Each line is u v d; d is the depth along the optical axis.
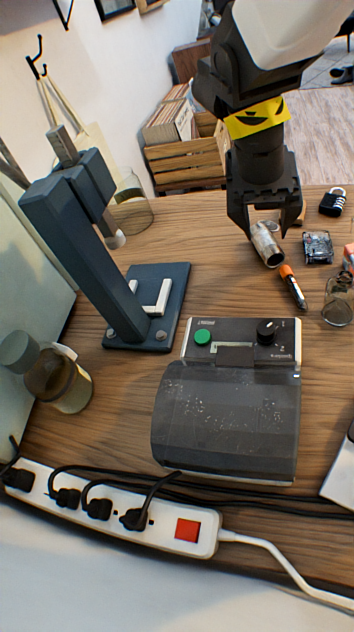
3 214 0.360
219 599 0.195
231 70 0.212
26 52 0.707
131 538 0.267
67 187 0.267
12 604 0.134
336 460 0.282
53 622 0.128
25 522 0.290
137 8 1.306
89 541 0.294
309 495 0.279
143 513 0.259
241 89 0.229
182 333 0.442
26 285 0.408
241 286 0.464
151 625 0.142
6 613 0.128
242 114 0.267
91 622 0.134
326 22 0.150
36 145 0.790
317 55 0.200
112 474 0.345
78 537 0.298
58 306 0.475
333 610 0.213
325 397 0.337
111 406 0.402
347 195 0.525
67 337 0.495
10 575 0.160
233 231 0.539
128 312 0.385
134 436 0.369
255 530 0.272
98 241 0.321
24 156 0.752
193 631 0.145
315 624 0.183
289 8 0.149
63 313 0.487
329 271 0.438
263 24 0.167
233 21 0.184
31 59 0.725
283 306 0.425
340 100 2.747
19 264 0.394
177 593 0.193
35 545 0.223
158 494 0.319
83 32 0.929
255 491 0.294
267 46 0.174
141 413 0.386
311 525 0.261
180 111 1.343
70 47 0.872
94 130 1.014
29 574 0.167
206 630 0.148
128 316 0.385
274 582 0.259
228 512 0.291
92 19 0.972
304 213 0.511
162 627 0.142
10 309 0.380
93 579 0.185
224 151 1.467
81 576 0.185
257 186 0.359
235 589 0.223
